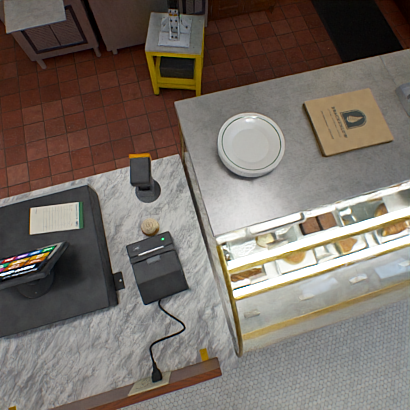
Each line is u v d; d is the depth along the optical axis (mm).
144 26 2076
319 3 2547
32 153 2094
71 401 864
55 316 833
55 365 891
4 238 895
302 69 2344
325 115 760
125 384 880
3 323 824
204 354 905
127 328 926
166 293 844
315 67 2353
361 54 2391
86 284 860
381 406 1663
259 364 1721
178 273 851
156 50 1794
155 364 822
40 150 2101
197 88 2122
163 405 1652
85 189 945
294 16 2506
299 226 1097
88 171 2060
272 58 2370
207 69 2328
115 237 1009
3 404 857
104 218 1028
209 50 2383
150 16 1871
